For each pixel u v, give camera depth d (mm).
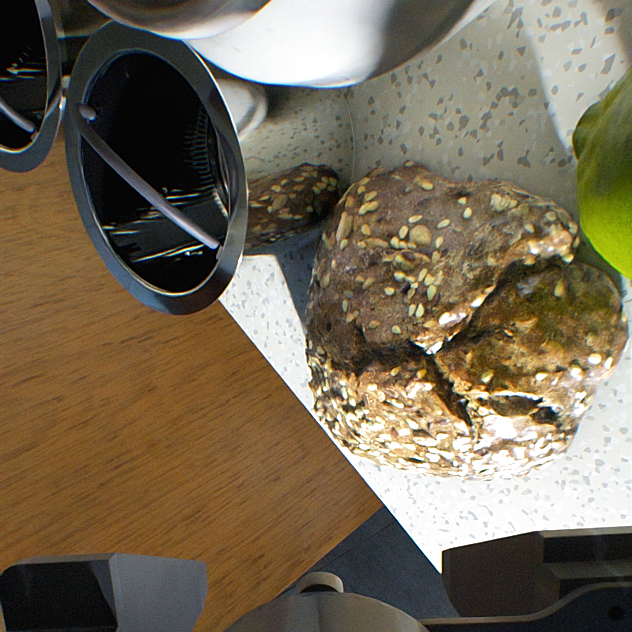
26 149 246
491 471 234
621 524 240
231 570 605
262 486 658
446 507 289
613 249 157
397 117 220
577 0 175
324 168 224
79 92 214
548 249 196
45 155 241
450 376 213
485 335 208
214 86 181
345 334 234
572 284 199
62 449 577
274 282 289
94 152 233
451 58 201
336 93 223
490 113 202
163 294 237
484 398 213
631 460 226
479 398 213
